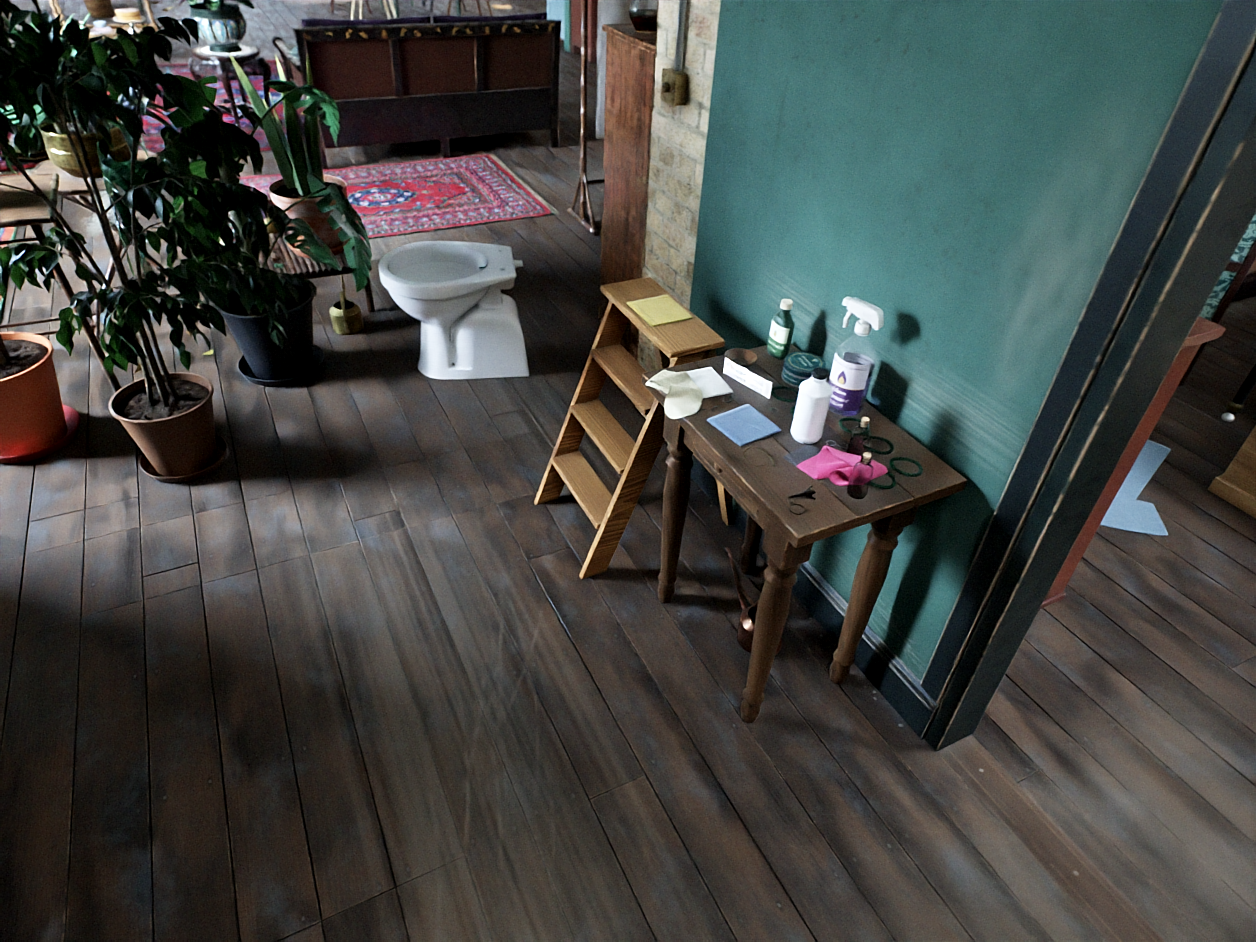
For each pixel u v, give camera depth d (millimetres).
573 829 1821
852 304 1737
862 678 2189
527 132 6106
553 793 1887
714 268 2399
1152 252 1246
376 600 2335
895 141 1657
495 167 5407
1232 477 2851
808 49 1820
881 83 1654
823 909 1711
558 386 3294
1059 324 1425
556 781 1911
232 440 2927
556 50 5406
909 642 2012
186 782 1875
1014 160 1427
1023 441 1554
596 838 1807
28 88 2031
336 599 2332
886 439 1775
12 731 1965
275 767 1912
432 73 5178
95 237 4232
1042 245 1418
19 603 2286
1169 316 1294
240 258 2258
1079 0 1265
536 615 2315
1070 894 1761
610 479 2826
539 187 5165
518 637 2248
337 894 1694
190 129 2451
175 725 1991
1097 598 2470
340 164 5330
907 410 1814
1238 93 1103
